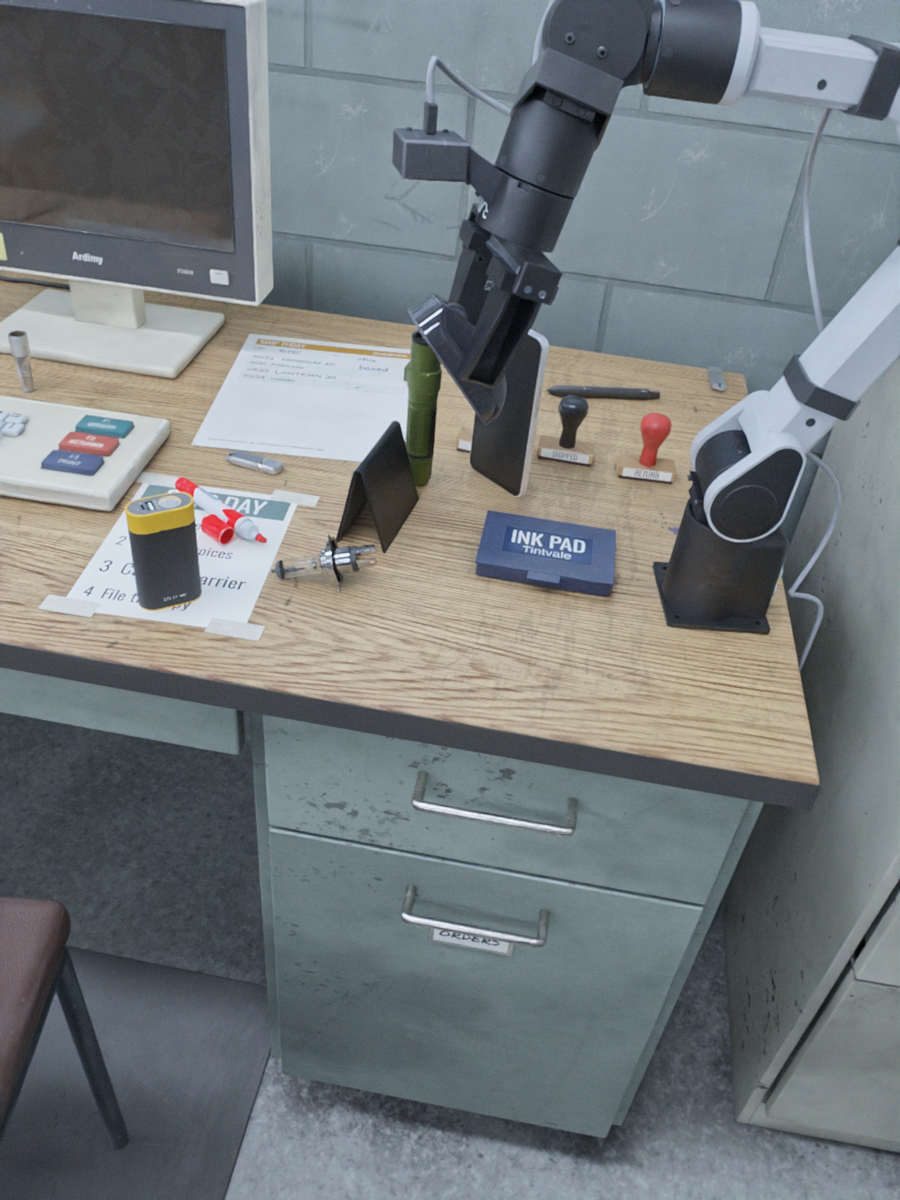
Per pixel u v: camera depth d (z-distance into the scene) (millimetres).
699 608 832
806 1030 1134
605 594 854
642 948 879
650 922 854
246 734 1695
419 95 1177
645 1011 940
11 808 1530
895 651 983
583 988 932
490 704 740
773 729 745
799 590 1363
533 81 578
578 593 858
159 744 1660
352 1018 1035
